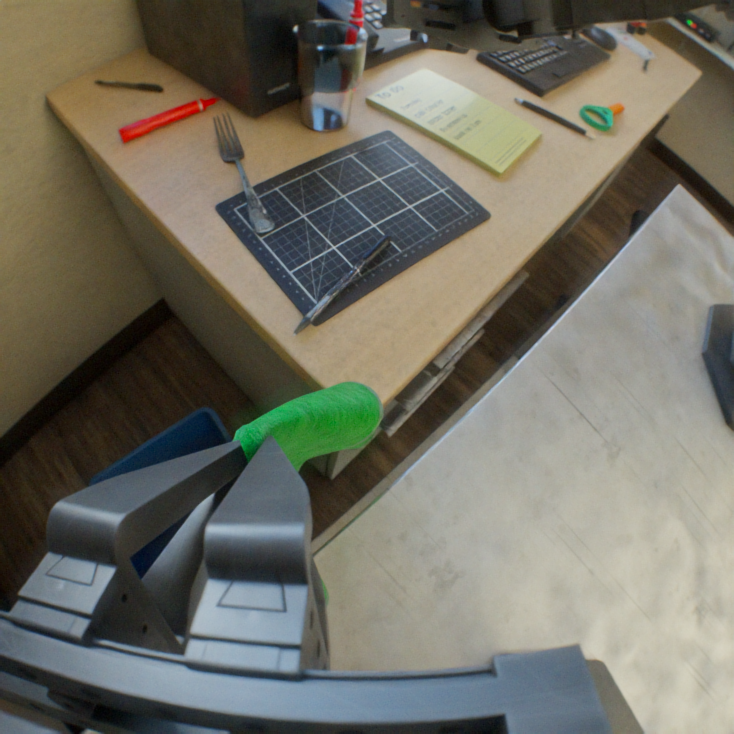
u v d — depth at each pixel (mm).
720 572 278
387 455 1047
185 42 396
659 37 1446
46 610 54
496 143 462
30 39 356
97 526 67
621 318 368
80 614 55
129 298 918
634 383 340
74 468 904
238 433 138
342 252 365
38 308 697
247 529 68
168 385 1033
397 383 325
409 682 52
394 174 417
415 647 235
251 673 51
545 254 1411
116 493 79
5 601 722
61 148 519
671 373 353
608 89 635
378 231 380
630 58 766
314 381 321
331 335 334
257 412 1042
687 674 239
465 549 266
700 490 307
